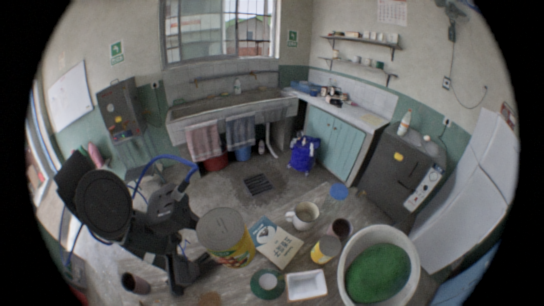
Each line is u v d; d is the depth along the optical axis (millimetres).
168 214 107
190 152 1326
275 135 2234
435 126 876
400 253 220
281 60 1904
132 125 1049
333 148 1655
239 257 186
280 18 1536
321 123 1717
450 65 528
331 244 376
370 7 966
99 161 1017
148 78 1162
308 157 1633
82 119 761
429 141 906
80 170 71
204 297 277
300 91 2012
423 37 659
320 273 340
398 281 168
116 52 770
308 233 504
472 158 388
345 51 1544
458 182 508
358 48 1375
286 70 2031
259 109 1570
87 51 473
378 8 896
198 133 1272
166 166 1783
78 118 684
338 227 481
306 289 311
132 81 980
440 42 516
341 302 266
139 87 1144
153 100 1314
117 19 554
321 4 1468
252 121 1518
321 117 1689
